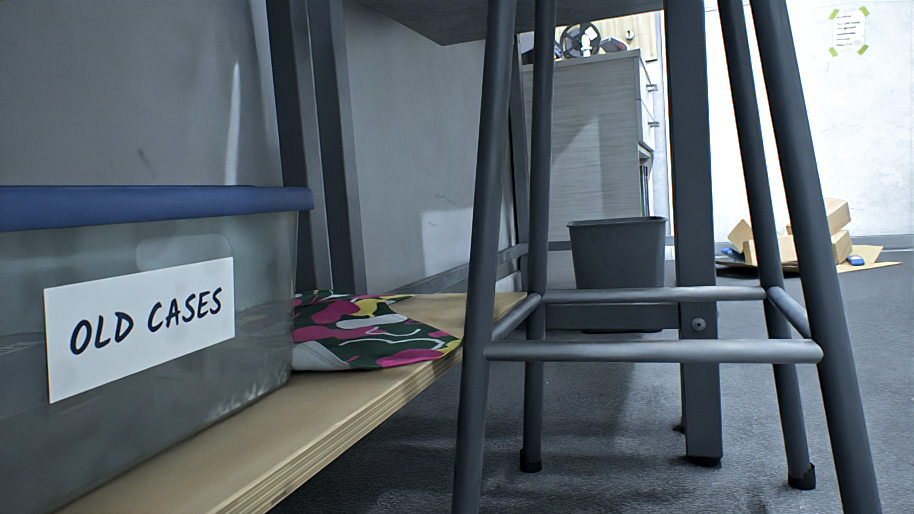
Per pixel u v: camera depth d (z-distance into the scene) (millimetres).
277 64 867
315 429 346
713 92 2663
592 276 1426
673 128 706
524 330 1546
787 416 655
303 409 383
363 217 1182
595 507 660
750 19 2589
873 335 1259
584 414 937
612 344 453
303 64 873
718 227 2710
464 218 1710
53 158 610
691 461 747
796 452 660
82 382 273
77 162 633
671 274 2313
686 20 690
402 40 1380
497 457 806
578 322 769
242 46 878
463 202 1707
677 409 929
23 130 583
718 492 673
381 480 763
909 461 711
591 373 1143
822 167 2557
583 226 1407
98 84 660
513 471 761
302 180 872
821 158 2555
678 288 667
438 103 1565
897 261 2219
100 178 657
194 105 788
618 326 753
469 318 482
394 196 1310
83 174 639
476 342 479
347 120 980
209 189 335
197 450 328
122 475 303
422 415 985
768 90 426
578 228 1415
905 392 928
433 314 672
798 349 415
